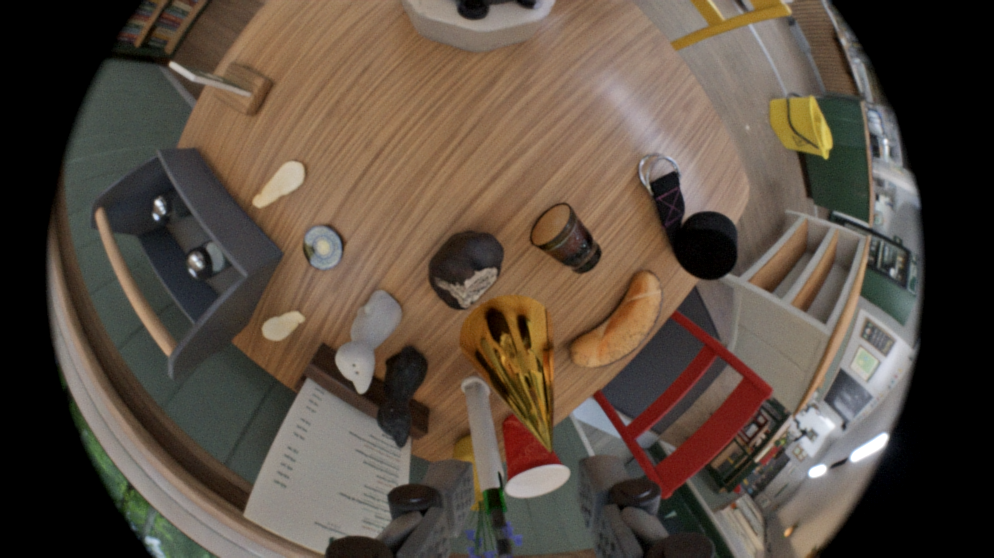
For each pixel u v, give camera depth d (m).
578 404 0.370
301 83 0.190
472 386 0.313
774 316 0.826
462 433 0.359
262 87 0.168
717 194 0.289
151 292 0.195
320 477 0.169
